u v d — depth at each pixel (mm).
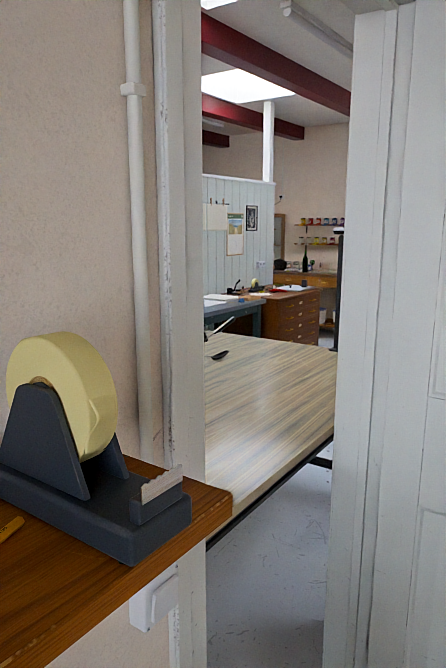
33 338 374
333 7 3242
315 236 7498
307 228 7548
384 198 1370
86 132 507
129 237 572
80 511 350
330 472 3298
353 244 1453
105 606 316
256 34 3706
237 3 3183
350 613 1668
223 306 4516
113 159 539
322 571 2362
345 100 5248
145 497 328
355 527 1600
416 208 1291
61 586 316
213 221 4874
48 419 366
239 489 1347
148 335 590
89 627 307
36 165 467
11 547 354
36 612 295
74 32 481
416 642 1517
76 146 499
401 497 1452
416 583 1483
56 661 563
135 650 674
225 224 5039
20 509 401
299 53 4122
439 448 1363
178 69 573
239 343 2979
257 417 1846
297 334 5410
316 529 2685
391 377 1408
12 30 432
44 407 367
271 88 5563
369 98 1357
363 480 1555
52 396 362
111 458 393
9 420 397
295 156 7455
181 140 592
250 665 1860
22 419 386
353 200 1431
